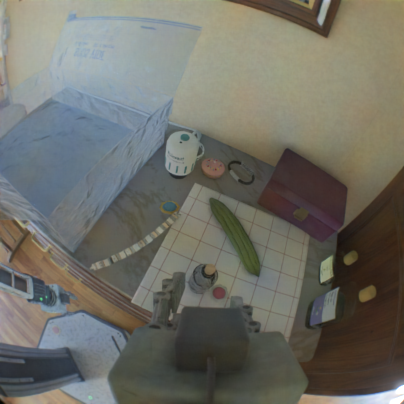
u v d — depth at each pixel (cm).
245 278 41.9
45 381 32.1
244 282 41.3
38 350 42.2
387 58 28.8
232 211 50.9
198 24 43.9
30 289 42.1
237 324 9.2
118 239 41.9
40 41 60.6
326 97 44.5
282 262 45.2
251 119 58.1
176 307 18.1
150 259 40.9
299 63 41.9
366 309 35.4
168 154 47.6
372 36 27.4
